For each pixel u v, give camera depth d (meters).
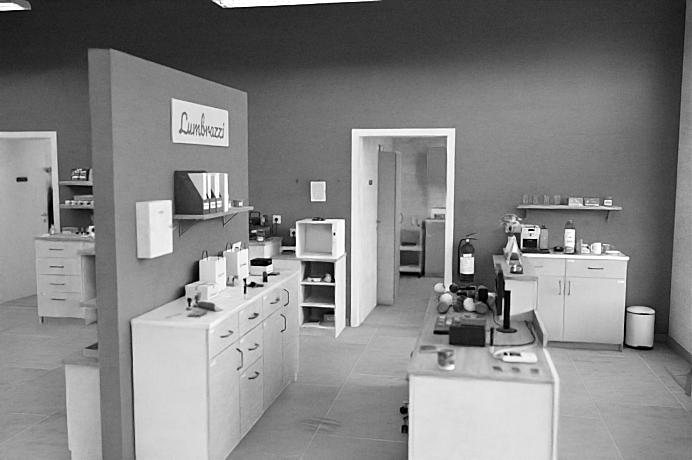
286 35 6.770
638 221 6.260
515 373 3.007
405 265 10.293
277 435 4.127
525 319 4.008
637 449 3.941
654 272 6.276
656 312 6.307
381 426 4.275
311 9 6.692
